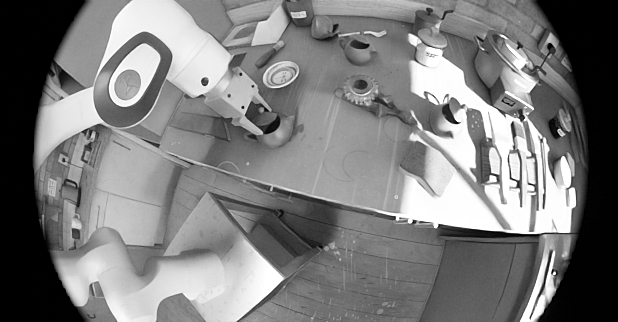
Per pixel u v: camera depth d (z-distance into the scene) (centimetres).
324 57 47.1
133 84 12.3
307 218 123.2
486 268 42.6
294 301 104.6
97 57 20.4
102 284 13.6
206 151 44.6
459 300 49.3
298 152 39.1
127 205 97.6
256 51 54.6
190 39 16.9
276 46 50.1
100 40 18.7
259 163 40.1
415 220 83.2
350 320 93.0
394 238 107.3
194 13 45.9
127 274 19.7
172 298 117.3
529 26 17.9
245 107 28.8
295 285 108.6
